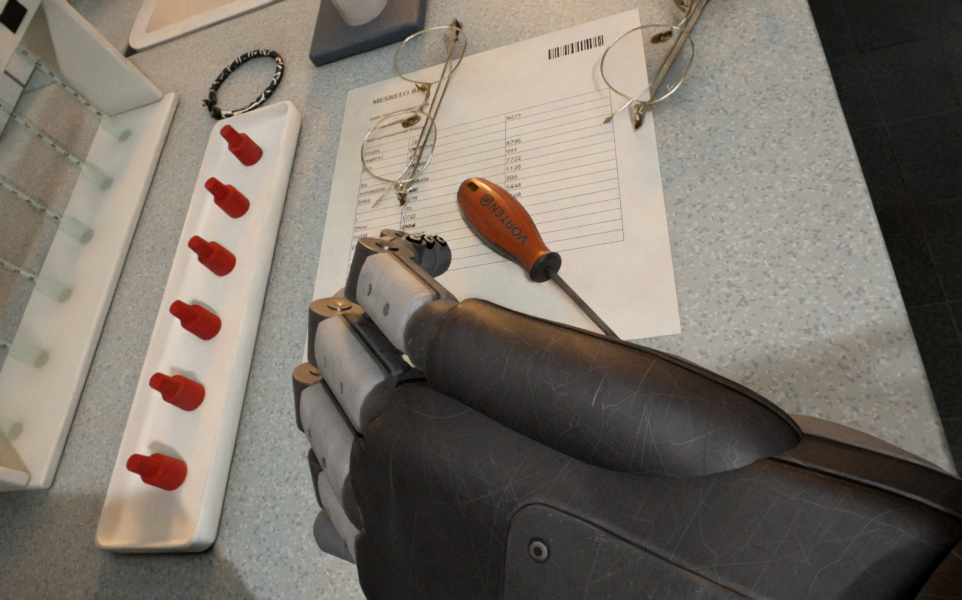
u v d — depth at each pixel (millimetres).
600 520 83
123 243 469
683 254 313
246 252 419
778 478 76
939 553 68
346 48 475
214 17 584
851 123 1314
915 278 1134
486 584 94
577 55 399
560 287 314
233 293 406
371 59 473
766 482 76
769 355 277
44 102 635
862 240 285
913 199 1199
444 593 100
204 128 510
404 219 388
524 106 395
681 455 81
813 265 287
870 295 273
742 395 85
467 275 352
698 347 289
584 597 82
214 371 382
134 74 514
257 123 477
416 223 383
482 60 428
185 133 517
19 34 434
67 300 459
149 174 500
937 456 238
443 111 419
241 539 328
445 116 416
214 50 561
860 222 289
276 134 466
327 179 429
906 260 1154
